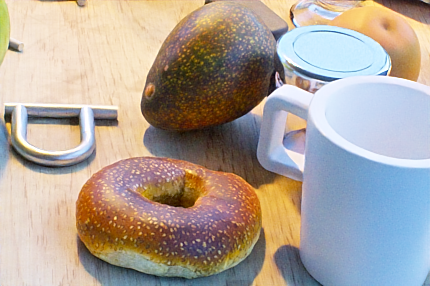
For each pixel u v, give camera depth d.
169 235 0.666
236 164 0.779
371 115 0.700
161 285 0.674
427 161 0.629
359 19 0.820
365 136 0.706
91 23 0.909
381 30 0.816
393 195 0.633
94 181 0.699
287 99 0.684
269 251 0.710
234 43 0.767
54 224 0.708
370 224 0.647
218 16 0.775
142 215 0.673
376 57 0.753
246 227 0.691
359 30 0.814
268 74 0.783
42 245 0.691
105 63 0.864
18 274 0.668
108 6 0.935
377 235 0.651
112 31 0.903
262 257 0.704
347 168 0.634
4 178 0.739
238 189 0.717
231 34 0.769
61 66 0.854
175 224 0.671
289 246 0.716
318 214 0.666
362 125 0.702
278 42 0.757
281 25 0.889
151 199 0.712
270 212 0.741
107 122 0.802
